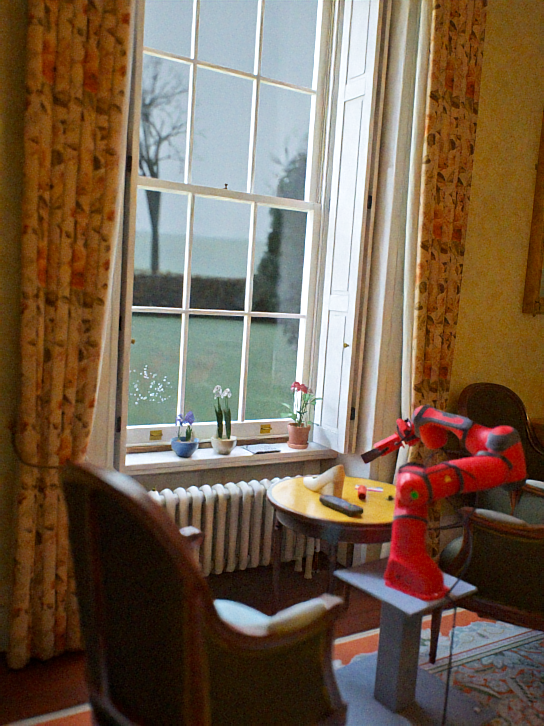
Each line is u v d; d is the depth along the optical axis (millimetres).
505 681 2445
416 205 3013
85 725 2052
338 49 3329
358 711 2191
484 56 3297
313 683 1587
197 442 3043
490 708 2275
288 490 2653
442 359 3205
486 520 2335
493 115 3378
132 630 1406
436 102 2943
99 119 2234
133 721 1458
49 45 2124
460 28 2968
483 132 3358
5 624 2429
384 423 3243
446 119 2996
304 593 3066
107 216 2273
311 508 2440
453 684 2404
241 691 1449
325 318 3397
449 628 2816
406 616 2166
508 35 3361
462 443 2372
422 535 2157
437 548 3310
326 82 3400
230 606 2004
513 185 3515
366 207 3144
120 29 2217
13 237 2299
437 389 3190
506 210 3512
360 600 3032
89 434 2360
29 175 2149
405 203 3136
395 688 2192
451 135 3027
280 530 2684
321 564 3408
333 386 3339
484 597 2385
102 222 2271
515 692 2380
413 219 3023
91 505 1416
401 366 3229
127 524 1358
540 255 3649
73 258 2248
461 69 3000
